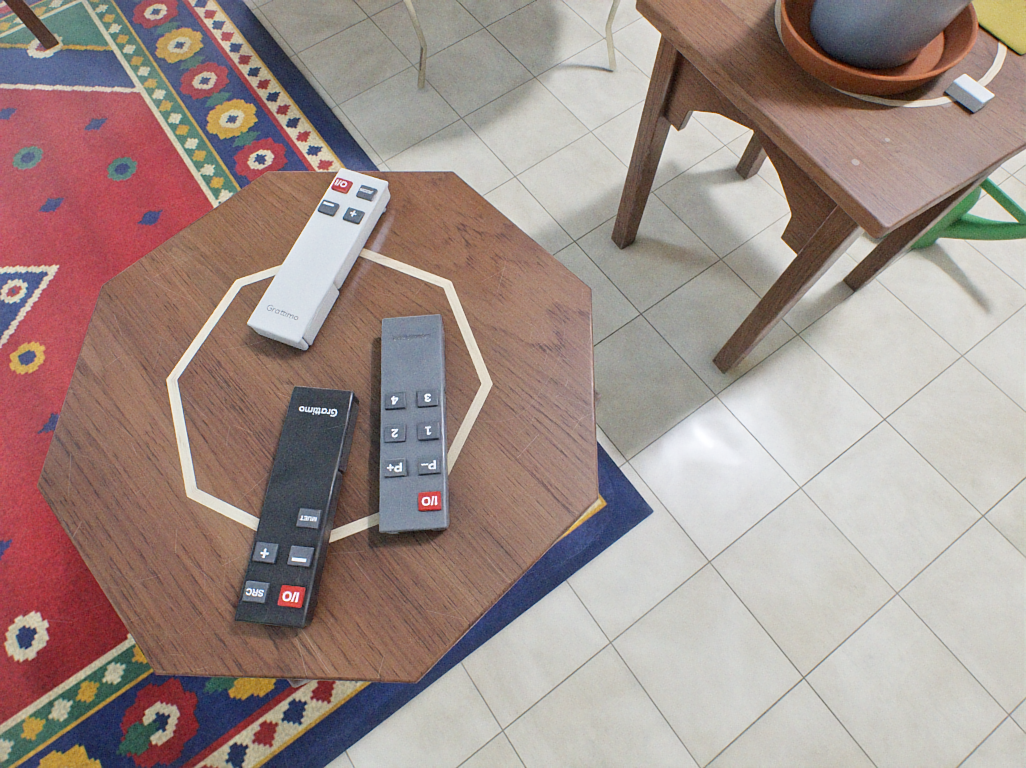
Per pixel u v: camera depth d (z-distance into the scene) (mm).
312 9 1312
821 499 877
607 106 1178
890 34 525
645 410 937
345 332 460
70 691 807
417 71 1231
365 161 1138
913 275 1013
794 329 982
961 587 826
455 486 412
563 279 472
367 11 1304
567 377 440
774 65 586
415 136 1165
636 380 957
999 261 1018
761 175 1102
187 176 1138
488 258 482
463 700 793
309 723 784
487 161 1135
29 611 848
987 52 584
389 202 506
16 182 1146
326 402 414
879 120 556
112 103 1217
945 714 769
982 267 1014
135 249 1078
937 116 555
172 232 1090
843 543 853
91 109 1212
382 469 394
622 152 1133
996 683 780
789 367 957
